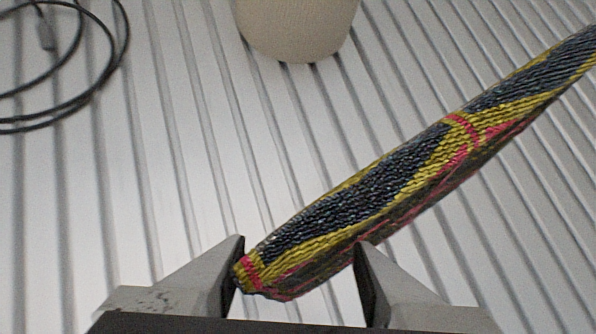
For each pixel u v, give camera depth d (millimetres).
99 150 314
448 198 331
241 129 344
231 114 336
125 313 59
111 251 280
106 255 270
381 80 382
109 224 288
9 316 242
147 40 360
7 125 300
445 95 386
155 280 273
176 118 326
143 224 282
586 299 307
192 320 58
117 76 336
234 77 355
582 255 333
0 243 260
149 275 266
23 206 285
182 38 382
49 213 274
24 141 296
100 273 261
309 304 273
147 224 291
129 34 356
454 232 317
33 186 281
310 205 106
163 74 359
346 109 358
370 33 410
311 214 101
